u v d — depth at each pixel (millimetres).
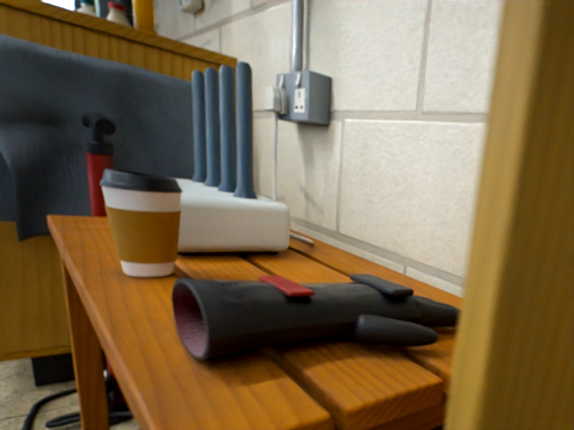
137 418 251
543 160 139
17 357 907
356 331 342
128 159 890
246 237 596
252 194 615
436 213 632
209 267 529
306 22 828
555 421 202
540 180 141
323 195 854
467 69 560
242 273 526
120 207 422
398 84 660
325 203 852
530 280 153
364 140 737
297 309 319
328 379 302
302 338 328
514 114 129
